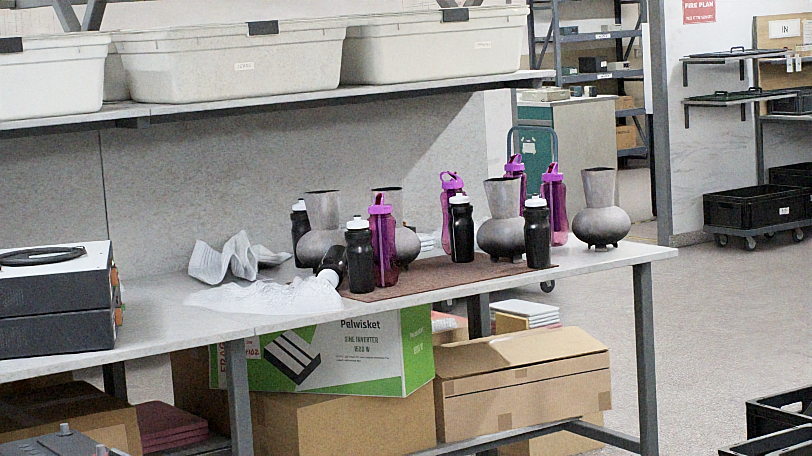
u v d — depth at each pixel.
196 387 4.752
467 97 4.804
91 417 3.803
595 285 8.909
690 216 10.108
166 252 4.292
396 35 4.222
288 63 4.056
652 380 4.273
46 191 4.088
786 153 10.544
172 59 3.875
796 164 10.500
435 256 4.256
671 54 9.892
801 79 10.469
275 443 4.203
